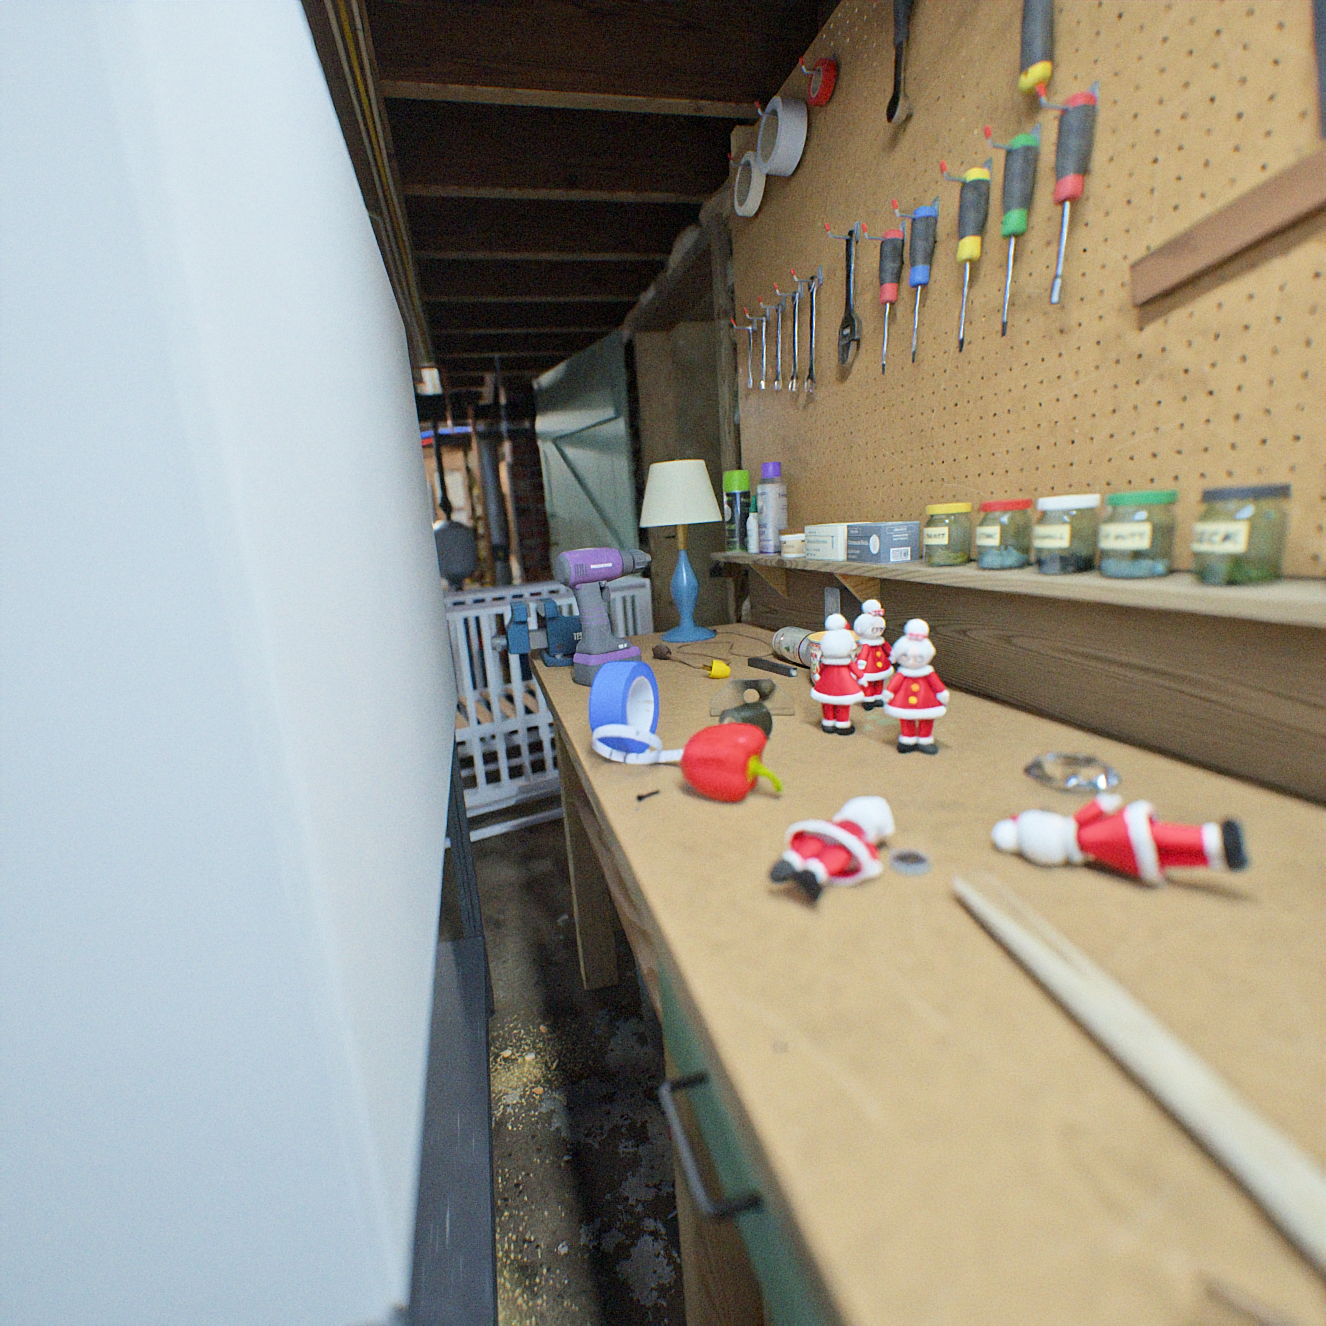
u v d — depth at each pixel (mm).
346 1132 301
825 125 1187
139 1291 292
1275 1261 253
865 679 842
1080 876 512
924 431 1038
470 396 3482
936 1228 274
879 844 584
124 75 212
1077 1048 356
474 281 2516
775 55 1464
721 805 687
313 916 284
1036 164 789
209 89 277
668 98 1430
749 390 1630
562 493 3466
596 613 1214
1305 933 430
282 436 320
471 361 3702
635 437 3018
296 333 379
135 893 260
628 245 2232
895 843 583
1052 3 721
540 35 1351
